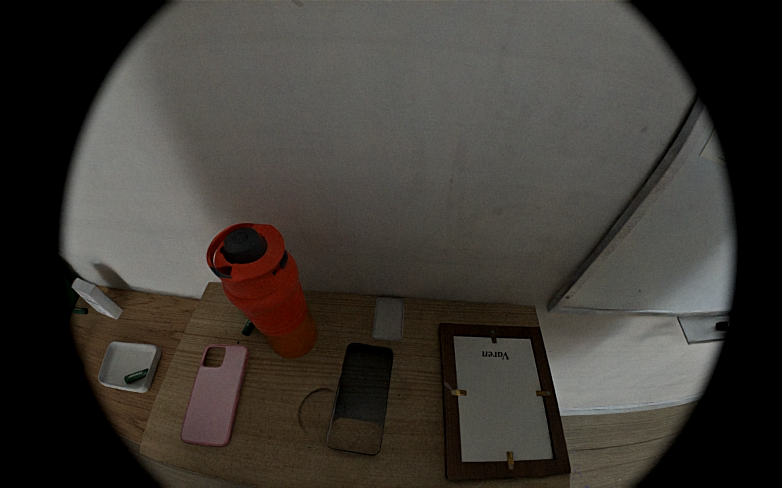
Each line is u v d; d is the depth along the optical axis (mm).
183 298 598
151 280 558
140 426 428
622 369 819
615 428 1246
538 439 382
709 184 291
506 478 361
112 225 430
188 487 1017
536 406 411
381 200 364
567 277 467
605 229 379
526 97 258
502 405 412
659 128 264
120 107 273
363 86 260
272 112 282
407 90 261
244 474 348
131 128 295
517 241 408
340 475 358
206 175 346
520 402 415
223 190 364
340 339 481
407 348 476
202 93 267
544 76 242
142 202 386
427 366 459
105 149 315
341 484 351
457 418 396
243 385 424
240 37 228
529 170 318
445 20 216
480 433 387
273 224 409
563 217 368
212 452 361
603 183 323
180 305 587
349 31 225
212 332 474
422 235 409
